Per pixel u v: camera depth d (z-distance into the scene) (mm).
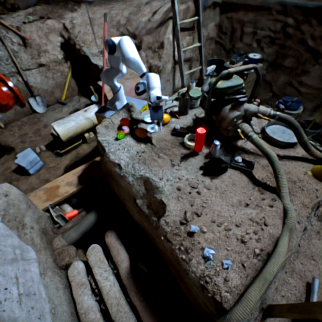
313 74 2288
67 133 2349
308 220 868
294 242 784
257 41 2557
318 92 2335
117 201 1542
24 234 1154
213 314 829
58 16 3006
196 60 2968
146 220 1165
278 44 2390
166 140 1268
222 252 771
